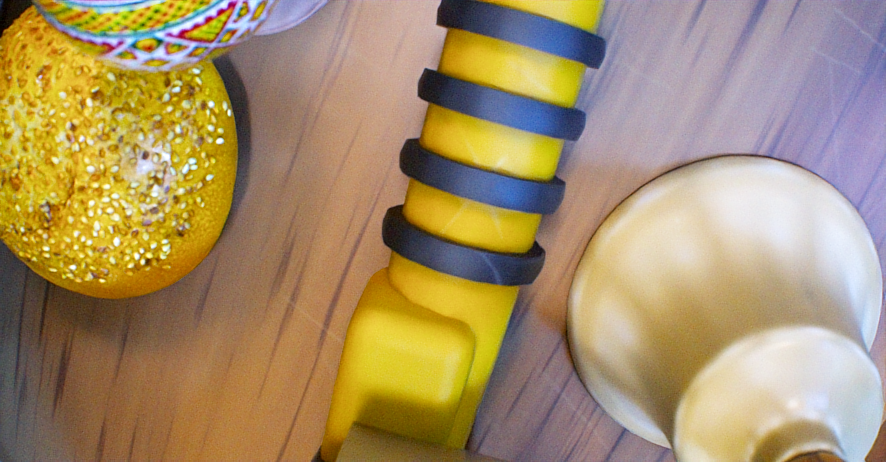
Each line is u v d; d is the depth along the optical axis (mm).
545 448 216
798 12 168
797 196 174
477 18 146
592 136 184
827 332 140
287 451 226
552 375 208
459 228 156
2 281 217
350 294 205
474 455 159
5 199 168
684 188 179
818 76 173
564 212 191
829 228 173
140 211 168
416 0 177
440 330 156
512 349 206
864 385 140
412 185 164
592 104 181
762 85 175
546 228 193
